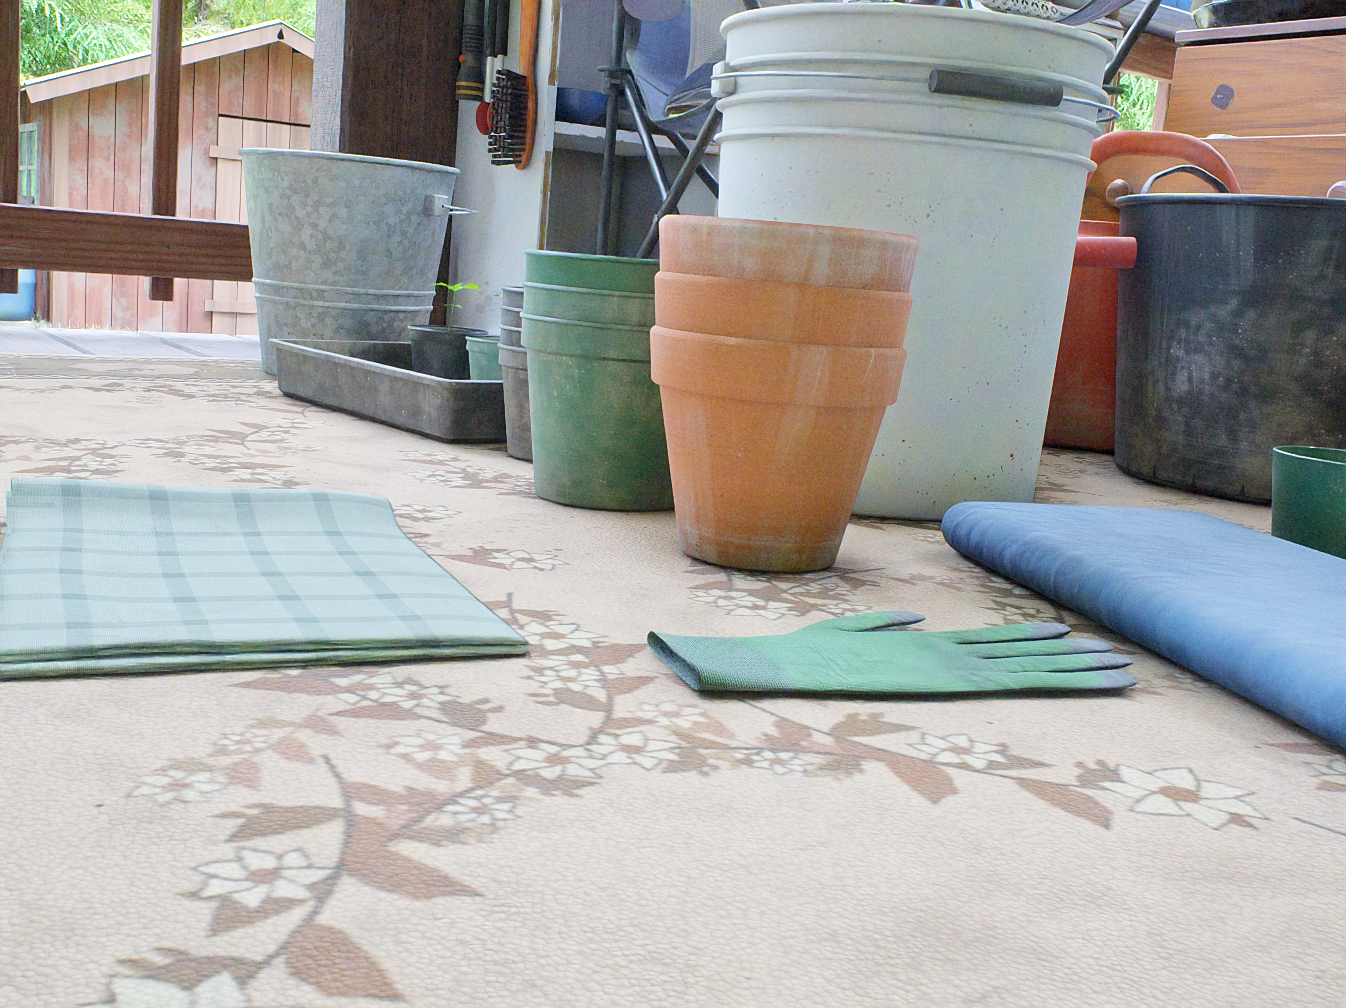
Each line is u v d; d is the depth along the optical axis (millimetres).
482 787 452
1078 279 1508
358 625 593
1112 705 601
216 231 2089
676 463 812
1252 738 570
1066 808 478
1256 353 1206
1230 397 1228
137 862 380
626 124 2085
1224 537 847
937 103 941
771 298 745
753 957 354
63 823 400
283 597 635
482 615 633
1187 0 3093
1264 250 1185
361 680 547
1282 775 526
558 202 2329
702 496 798
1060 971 362
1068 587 745
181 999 314
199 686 523
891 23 940
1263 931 397
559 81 2288
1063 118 972
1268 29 2374
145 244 2036
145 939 340
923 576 825
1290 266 1175
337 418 1293
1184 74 2518
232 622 581
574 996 329
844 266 747
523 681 565
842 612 722
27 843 385
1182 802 491
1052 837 452
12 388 1316
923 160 953
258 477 960
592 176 2355
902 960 359
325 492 817
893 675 596
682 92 1825
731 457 778
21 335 1905
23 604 581
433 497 947
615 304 902
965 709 577
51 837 390
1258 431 1218
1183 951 380
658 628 662
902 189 958
